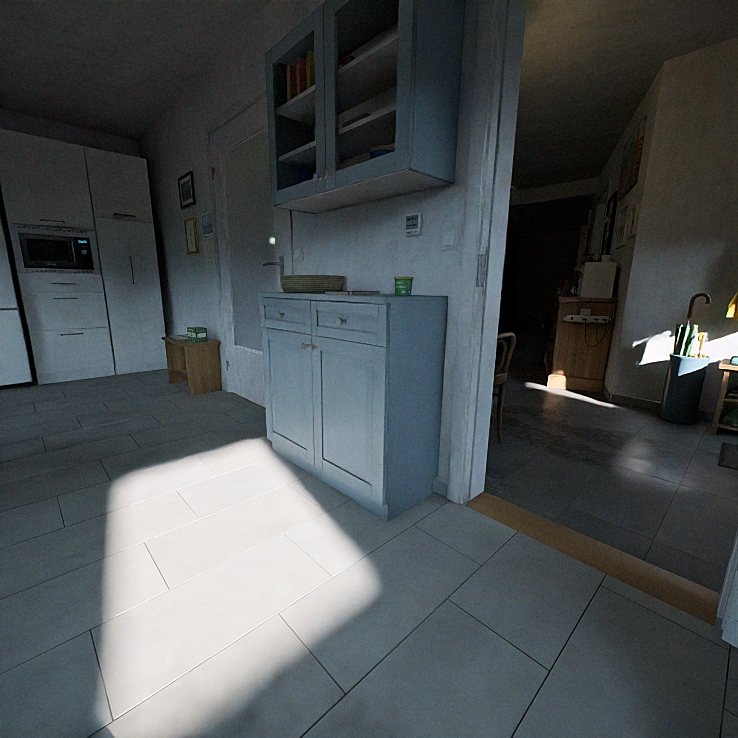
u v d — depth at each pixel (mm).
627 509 1592
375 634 1008
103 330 3679
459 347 1496
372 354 1366
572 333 3402
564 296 3621
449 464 1619
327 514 1535
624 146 3458
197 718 808
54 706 828
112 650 956
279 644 977
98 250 3562
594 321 3279
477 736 781
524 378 3886
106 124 3692
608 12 2130
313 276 1708
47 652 949
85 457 2018
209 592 1140
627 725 803
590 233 5314
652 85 2833
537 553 1322
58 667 913
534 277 10777
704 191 2530
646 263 2814
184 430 2406
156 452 2087
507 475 1871
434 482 1704
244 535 1401
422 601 1115
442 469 1671
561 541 1373
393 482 1472
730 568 1033
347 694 859
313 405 1698
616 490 1741
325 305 1526
